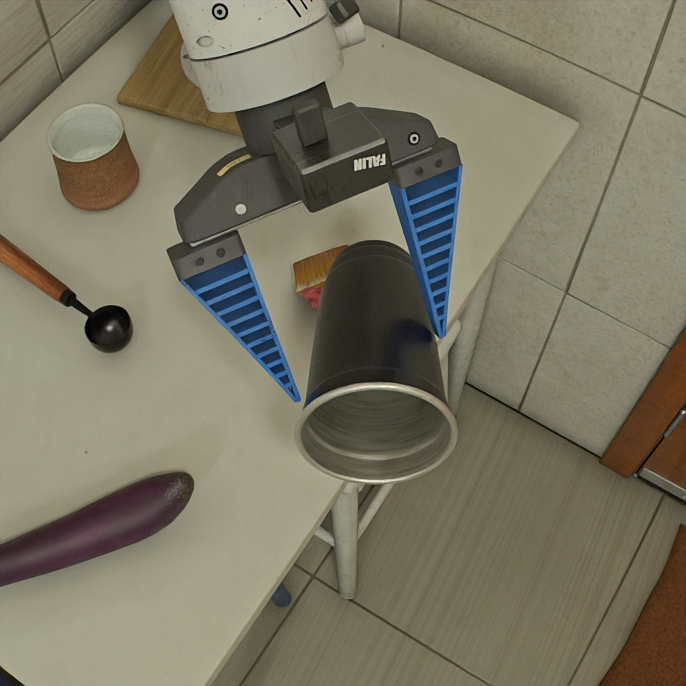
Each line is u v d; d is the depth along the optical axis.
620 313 1.290
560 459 1.633
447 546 1.555
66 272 0.923
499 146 1.010
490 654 1.465
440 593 1.515
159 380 0.865
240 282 0.512
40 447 0.830
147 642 0.746
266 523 0.799
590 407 1.526
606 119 1.033
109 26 1.094
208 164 0.992
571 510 1.587
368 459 0.583
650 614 1.486
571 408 1.563
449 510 1.586
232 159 0.489
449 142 0.519
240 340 0.521
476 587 1.520
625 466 1.583
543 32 0.987
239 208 0.479
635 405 1.444
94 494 0.809
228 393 0.859
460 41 1.069
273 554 0.785
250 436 0.839
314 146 0.407
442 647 1.471
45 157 0.997
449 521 1.577
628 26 0.916
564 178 1.148
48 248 0.937
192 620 0.756
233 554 0.785
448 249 0.542
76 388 0.860
